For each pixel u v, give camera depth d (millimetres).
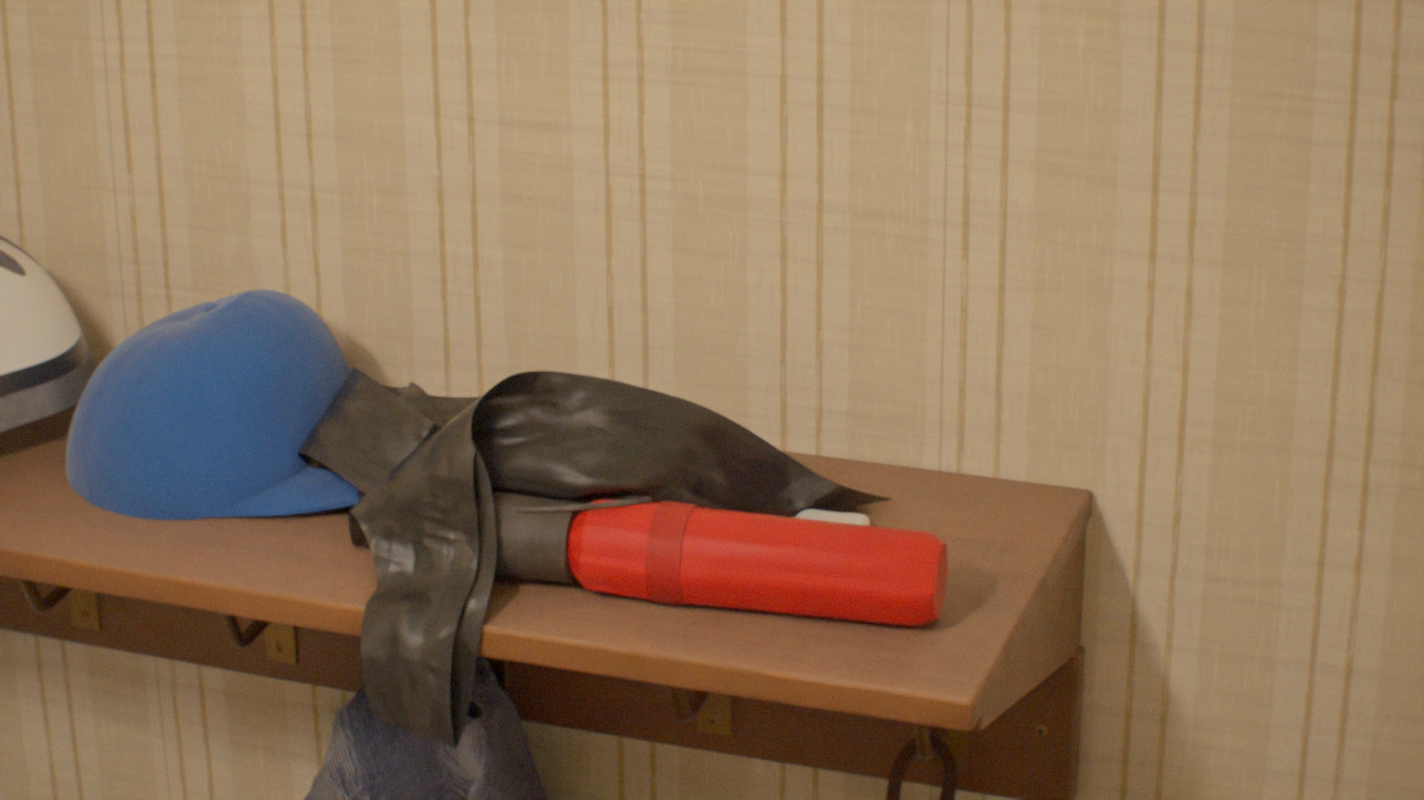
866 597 1492
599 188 1711
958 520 1634
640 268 1721
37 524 1642
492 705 1735
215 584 1570
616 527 1524
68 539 1623
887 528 1506
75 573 1600
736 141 1671
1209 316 1612
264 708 1931
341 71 1742
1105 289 1627
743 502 1593
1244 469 1637
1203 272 1604
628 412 1567
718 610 1535
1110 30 1573
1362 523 1623
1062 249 1628
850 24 1623
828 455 1723
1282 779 1697
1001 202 1630
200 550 1609
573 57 1687
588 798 1868
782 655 1486
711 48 1656
